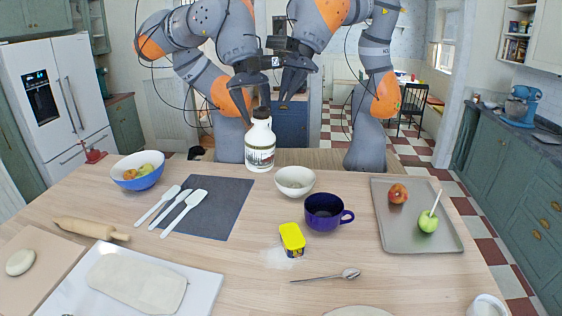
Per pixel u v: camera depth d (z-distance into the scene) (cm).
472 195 209.7
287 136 238.5
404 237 65.2
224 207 81.3
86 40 182.9
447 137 243.8
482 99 214.5
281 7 214.2
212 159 129.9
